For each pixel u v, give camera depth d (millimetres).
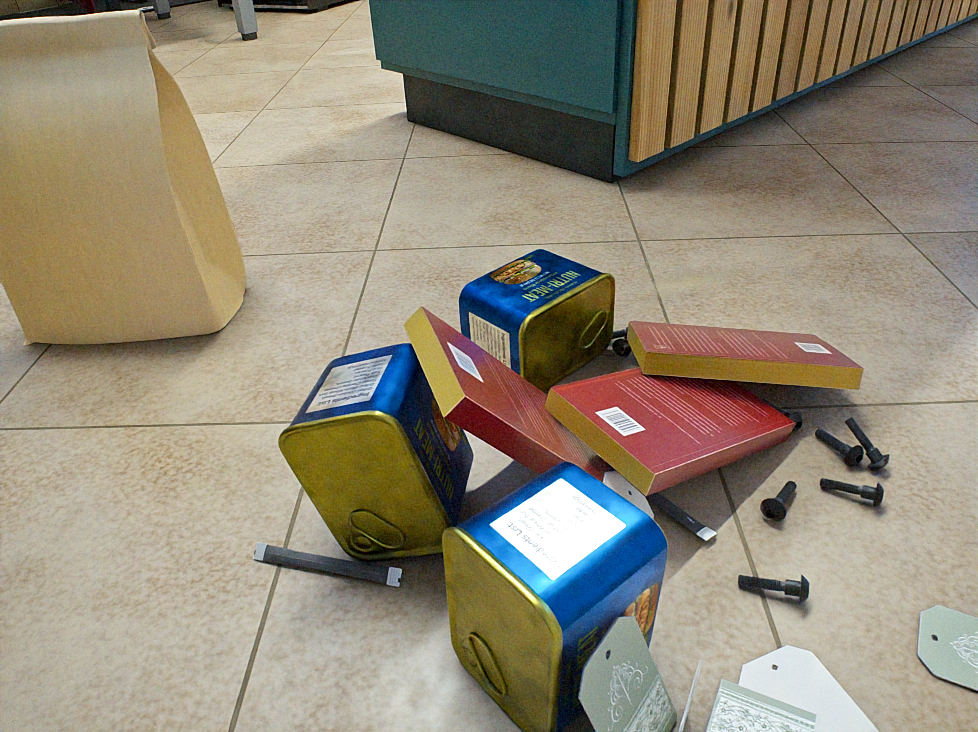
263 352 724
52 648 454
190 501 558
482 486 558
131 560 512
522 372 616
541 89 1030
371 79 1596
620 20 895
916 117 1236
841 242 861
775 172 1049
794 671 419
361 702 418
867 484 539
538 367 631
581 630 341
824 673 416
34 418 653
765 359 576
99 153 648
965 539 491
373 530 486
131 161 650
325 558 495
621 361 683
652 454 487
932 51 1625
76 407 664
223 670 438
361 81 1587
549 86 1017
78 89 639
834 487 530
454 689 423
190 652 449
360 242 919
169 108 684
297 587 488
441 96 1227
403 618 464
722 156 1110
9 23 626
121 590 491
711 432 530
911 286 771
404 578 490
